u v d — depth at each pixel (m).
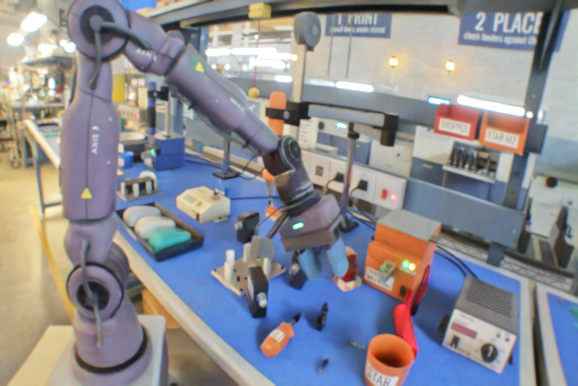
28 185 3.325
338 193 1.962
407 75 4.148
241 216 0.818
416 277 0.624
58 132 1.961
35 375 0.542
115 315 0.386
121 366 0.390
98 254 0.353
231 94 0.399
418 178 3.358
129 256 0.707
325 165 1.109
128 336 0.395
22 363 1.256
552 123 3.028
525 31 3.054
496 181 2.791
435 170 3.214
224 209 0.976
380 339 0.467
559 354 0.505
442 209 0.895
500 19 3.203
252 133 0.428
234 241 0.844
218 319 0.552
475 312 0.483
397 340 0.462
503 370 0.450
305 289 0.674
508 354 0.440
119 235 0.788
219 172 1.407
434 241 0.614
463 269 0.802
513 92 3.260
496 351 0.448
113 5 0.292
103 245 0.355
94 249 0.350
